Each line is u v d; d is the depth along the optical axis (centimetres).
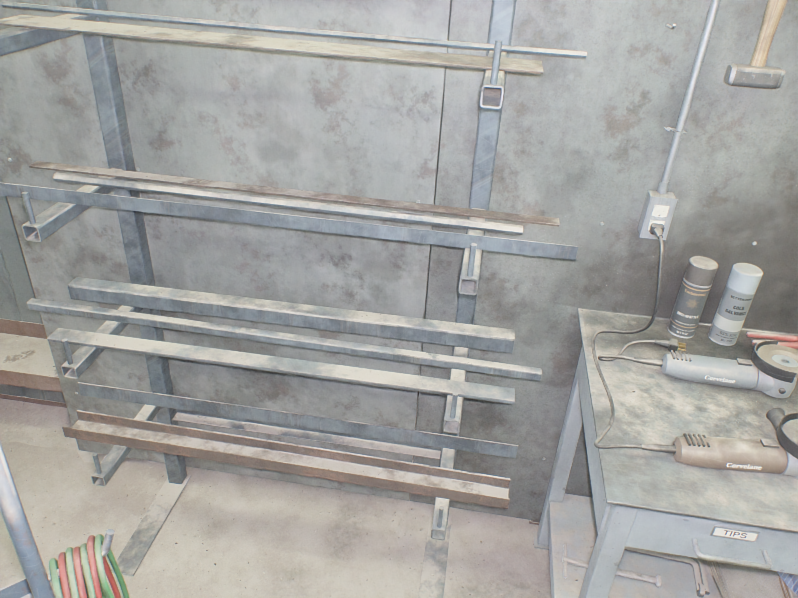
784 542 124.6
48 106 171.2
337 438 214.1
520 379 193.4
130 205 149.6
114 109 163.1
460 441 194.4
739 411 144.0
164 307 182.8
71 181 161.1
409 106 157.0
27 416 256.7
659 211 156.1
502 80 115.6
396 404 205.6
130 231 180.8
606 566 134.9
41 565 102.8
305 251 182.0
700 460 125.8
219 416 218.6
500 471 213.6
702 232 162.1
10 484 96.3
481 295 180.7
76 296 185.1
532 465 210.1
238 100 162.6
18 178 183.9
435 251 175.9
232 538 215.1
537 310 180.5
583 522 200.7
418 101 156.0
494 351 189.7
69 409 229.1
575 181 160.3
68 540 211.5
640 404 144.2
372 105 158.2
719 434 137.3
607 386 147.8
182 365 210.7
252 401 214.2
